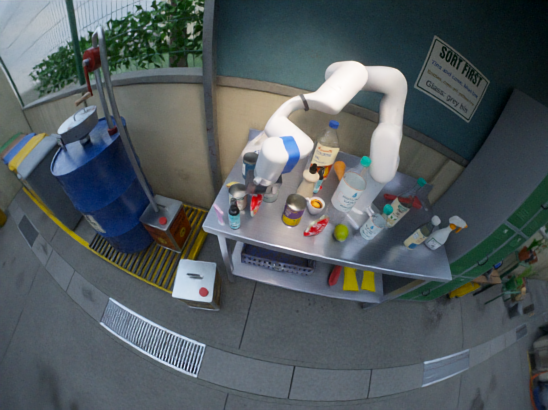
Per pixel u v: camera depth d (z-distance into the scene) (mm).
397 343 1188
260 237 684
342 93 420
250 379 959
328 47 630
